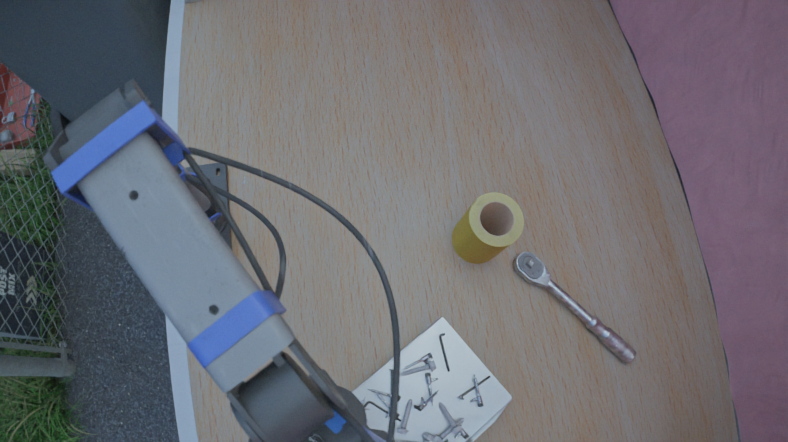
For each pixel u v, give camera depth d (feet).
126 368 4.585
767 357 2.050
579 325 2.362
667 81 2.666
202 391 2.104
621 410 2.245
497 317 2.340
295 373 0.947
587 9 3.019
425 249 2.410
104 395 4.465
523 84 2.764
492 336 2.309
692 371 2.335
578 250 2.483
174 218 0.929
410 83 2.690
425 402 2.134
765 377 2.050
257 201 2.405
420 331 2.287
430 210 2.474
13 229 4.650
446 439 2.140
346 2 2.833
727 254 2.335
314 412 0.939
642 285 2.458
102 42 3.578
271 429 0.907
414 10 2.858
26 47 3.278
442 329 2.295
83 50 3.589
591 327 2.295
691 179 2.592
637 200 2.609
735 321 2.284
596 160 2.658
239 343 0.923
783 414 1.927
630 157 2.690
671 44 2.532
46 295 4.592
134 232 0.904
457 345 2.278
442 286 2.362
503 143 2.630
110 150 0.863
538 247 2.468
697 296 2.469
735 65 2.056
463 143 2.606
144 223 0.910
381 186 2.488
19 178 4.703
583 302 2.401
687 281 2.490
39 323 4.366
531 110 2.714
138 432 4.397
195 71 2.600
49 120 5.098
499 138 2.637
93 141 0.862
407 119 2.619
